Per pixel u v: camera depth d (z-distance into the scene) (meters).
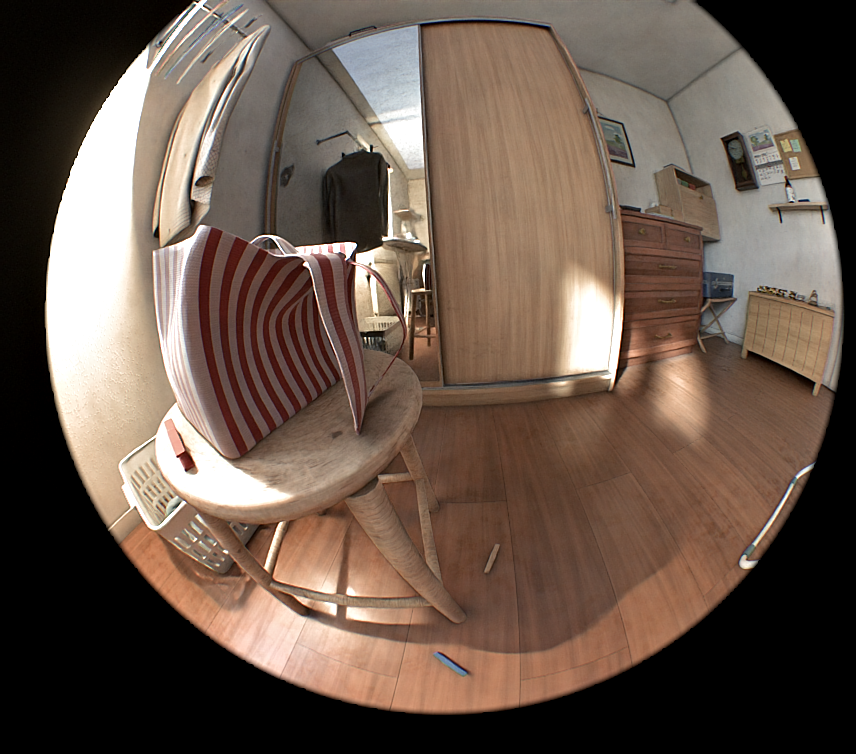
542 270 0.825
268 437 0.122
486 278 0.851
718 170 0.684
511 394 0.905
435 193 0.807
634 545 0.196
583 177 0.734
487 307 0.870
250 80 0.437
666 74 0.527
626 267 0.910
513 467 0.560
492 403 0.920
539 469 0.532
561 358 0.880
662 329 0.940
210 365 0.088
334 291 0.111
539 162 0.744
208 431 0.083
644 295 0.924
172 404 0.346
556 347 0.874
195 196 0.255
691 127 0.752
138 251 0.234
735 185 0.533
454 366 0.925
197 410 0.082
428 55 0.658
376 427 0.149
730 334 0.883
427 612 0.165
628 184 1.180
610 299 0.815
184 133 0.213
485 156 0.761
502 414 0.839
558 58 0.589
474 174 0.780
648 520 0.237
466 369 0.923
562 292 0.832
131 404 0.174
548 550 0.277
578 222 0.774
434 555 0.213
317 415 0.160
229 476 0.075
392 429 0.147
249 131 0.599
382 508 0.114
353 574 0.236
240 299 0.116
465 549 0.319
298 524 0.334
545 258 0.816
